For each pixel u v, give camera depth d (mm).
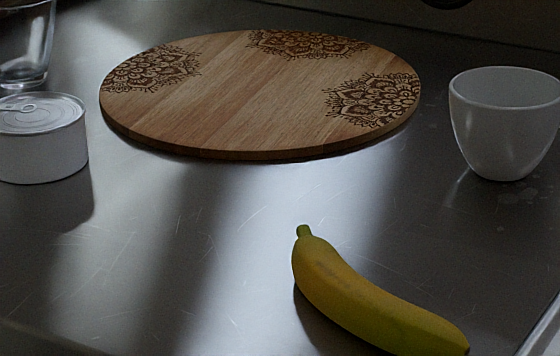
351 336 732
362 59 1143
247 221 869
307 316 753
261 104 1046
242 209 887
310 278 750
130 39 1235
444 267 804
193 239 846
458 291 776
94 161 968
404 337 695
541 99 936
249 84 1090
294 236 847
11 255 831
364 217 871
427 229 853
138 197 908
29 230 863
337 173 939
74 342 732
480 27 1208
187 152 973
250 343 727
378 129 996
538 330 727
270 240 843
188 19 1290
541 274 794
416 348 693
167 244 841
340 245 834
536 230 848
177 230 859
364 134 986
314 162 958
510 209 878
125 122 1016
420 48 1193
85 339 734
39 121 937
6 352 769
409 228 855
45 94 985
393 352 705
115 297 778
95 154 980
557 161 950
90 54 1197
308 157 966
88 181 935
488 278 790
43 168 926
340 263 754
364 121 1008
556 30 1165
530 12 1172
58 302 774
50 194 915
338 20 1277
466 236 843
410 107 1035
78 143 942
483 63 1152
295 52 1165
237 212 882
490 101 953
